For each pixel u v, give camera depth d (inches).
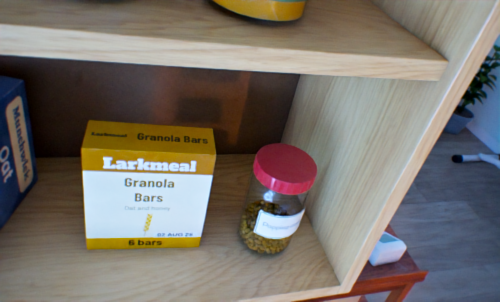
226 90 21.88
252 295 17.45
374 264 54.12
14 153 17.21
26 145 18.09
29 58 18.04
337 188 19.04
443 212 115.39
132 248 17.98
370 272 53.55
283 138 24.91
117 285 16.53
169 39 9.75
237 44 10.36
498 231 113.97
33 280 16.00
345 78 18.32
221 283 17.59
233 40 10.51
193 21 10.93
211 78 21.17
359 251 17.45
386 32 13.76
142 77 20.06
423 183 124.50
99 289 16.24
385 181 15.73
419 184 123.64
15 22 8.73
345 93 18.33
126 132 15.53
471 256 103.77
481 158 139.05
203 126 22.93
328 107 19.76
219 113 22.69
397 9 15.04
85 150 14.39
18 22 8.76
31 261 16.60
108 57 9.58
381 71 12.19
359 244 17.42
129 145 14.97
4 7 9.16
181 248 18.57
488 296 94.58
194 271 17.77
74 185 20.22
